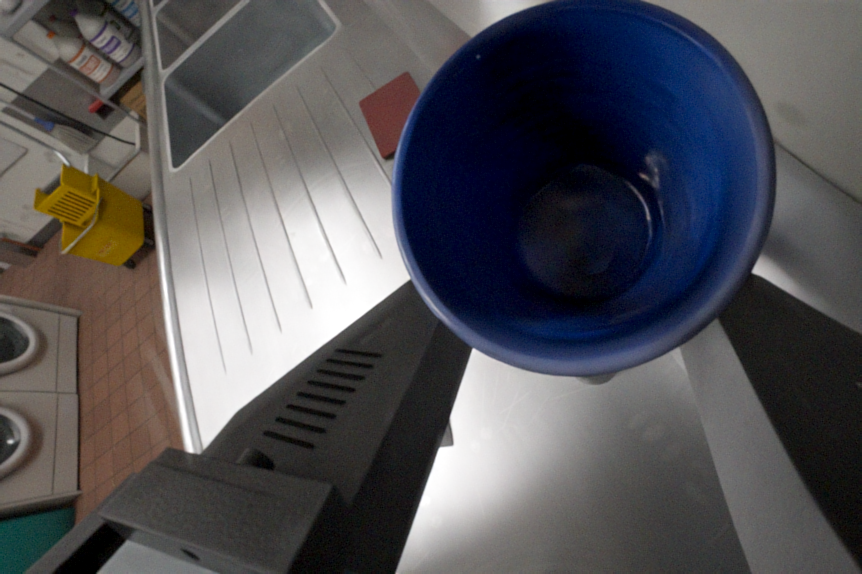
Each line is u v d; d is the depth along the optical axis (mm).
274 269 607
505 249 148
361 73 683
